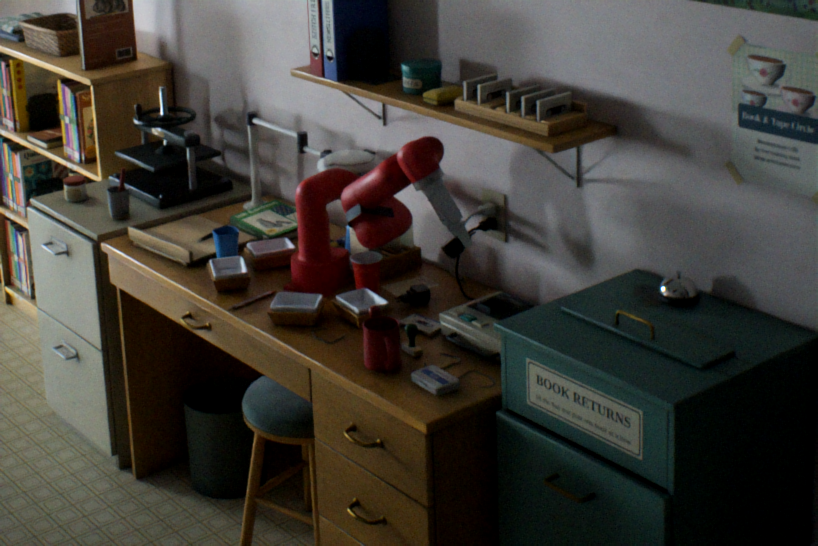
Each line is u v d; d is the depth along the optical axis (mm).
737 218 2917
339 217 4087
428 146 3342
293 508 4005
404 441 3010
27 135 5085
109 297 4140
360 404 3121
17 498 4134
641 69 3055
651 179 3089
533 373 2863
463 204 3623
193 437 4064
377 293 3526
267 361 3414
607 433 2719
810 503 2878
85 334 4234
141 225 4164
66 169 5346
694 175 2989
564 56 3236
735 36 2838
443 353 3220
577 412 2777
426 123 3686
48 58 4850
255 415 3608
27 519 4022
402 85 3567
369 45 3657
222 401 4237
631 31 3059
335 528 3299
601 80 3156
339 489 3254
